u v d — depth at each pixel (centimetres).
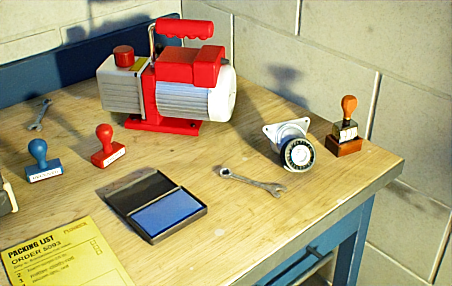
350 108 87.9
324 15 95.2
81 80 117.7
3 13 101.5
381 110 93.5
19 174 88.8
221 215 79.4
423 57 82.6
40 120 103.3
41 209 81.1
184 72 91.2
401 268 105.5
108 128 87.7
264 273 73.1
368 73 92.6
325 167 89.3
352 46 93.0
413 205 96.4
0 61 105.2
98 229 76.9
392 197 99.8
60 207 81.5
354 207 84.8
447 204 90.6
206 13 123.5
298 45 103.6
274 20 106.1
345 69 96.4
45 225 78.0
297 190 84.1
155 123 98.5
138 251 73.3
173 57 93.1
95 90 114.2
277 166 89.7
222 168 89.4
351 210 84.5
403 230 100.9
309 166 86.3
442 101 83.0
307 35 100.6
